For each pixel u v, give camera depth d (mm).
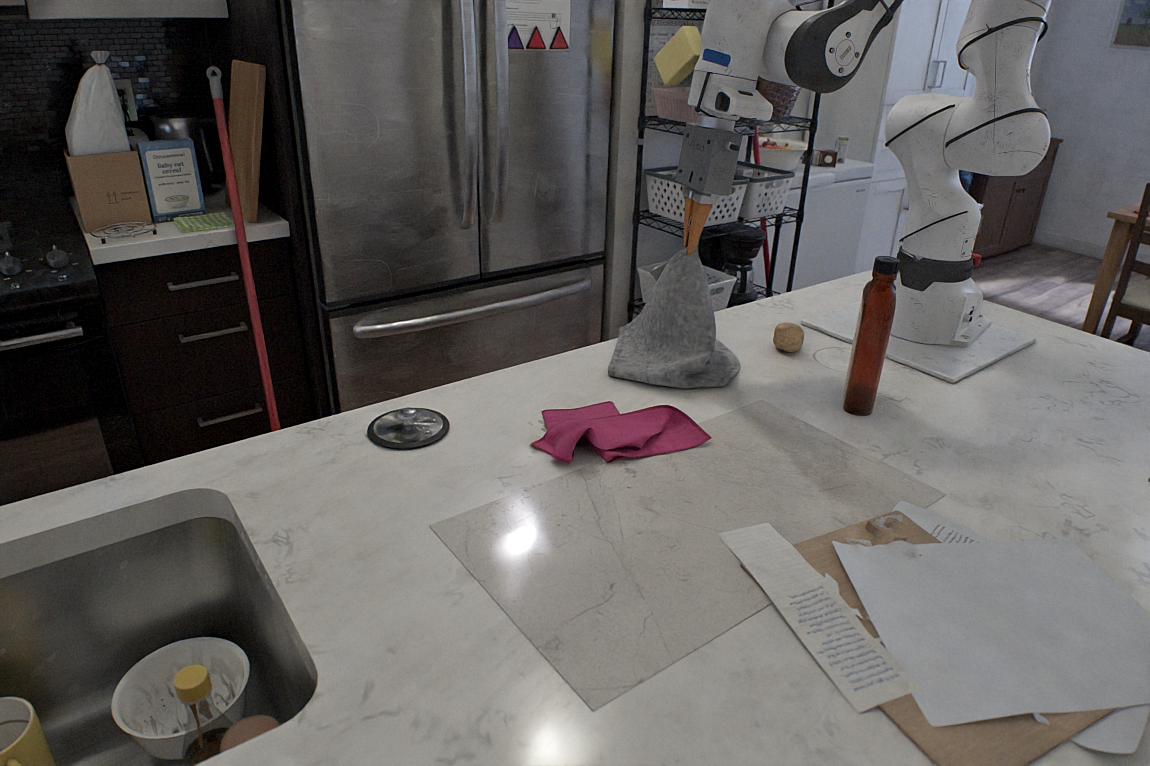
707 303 1115
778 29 981
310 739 543
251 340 1962
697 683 602
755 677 609
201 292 1841
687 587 704
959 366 1162
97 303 1664
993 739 553
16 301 1536
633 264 2502
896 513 813
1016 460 929
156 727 809
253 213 1848
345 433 942
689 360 1069
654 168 2412
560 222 2253
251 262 1887
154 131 2160
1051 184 5345
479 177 2041
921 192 1180
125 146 1749
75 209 1961
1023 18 1054
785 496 844
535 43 1976
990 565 739
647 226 2518
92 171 1713
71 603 789
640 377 1083
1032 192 4977
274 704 843
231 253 1850
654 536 772
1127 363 1217
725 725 566
